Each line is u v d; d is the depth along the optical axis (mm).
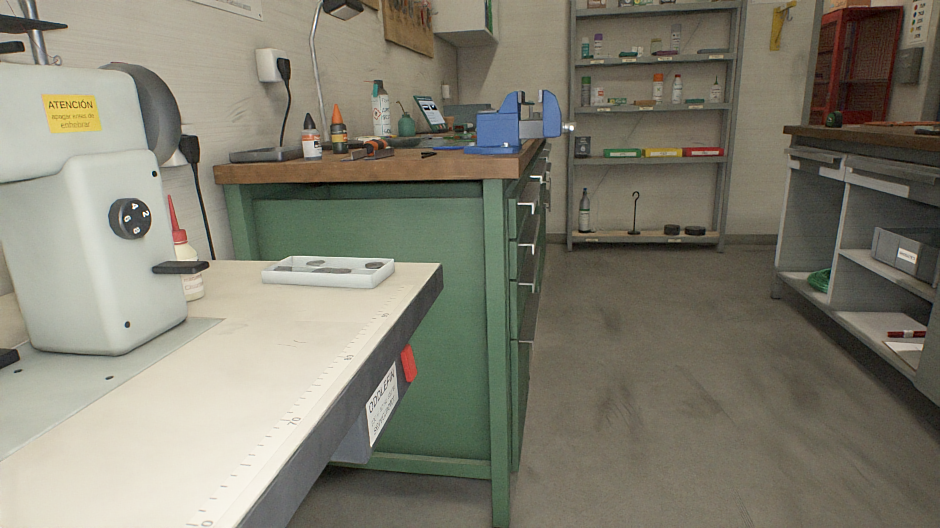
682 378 1928
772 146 3494
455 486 1416
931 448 1468
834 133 1996
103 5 830
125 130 475
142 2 910
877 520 1225
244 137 1225
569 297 2810
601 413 1729
